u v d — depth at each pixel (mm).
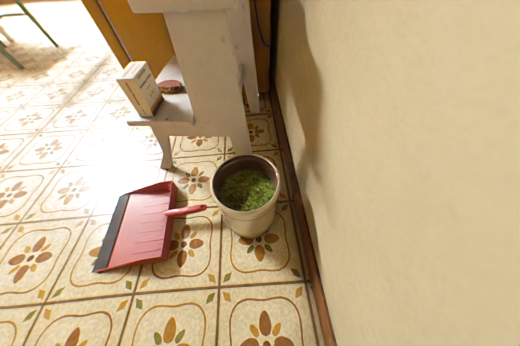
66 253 574
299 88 494
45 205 679
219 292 487
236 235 571
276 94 888
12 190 728
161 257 509
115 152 815
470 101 118
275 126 846
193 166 740
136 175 732
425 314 164
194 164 746
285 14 594
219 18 339
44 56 1460
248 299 474
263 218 449
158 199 658
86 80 1213
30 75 1285
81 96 1102
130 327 459
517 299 105
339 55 270
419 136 152
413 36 153
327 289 399
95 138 877
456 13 123
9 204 692
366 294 249
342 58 262
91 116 981
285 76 664
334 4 276
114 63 1340
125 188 699
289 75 600
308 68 409
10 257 580
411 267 172
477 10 113
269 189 497
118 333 455
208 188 676
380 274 216
